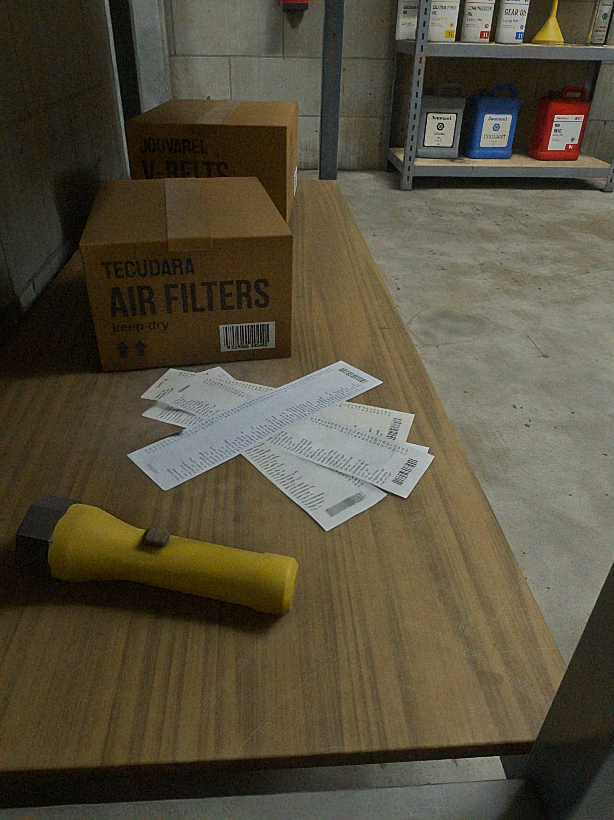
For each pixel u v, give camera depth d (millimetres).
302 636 397
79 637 393
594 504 879
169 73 2501
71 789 542
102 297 635
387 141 2726
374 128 2700
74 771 327
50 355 716
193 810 323
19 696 358
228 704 357
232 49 2497
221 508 499
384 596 426
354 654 387
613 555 795
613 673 257
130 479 528
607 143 2800
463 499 514
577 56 2237
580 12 2503
